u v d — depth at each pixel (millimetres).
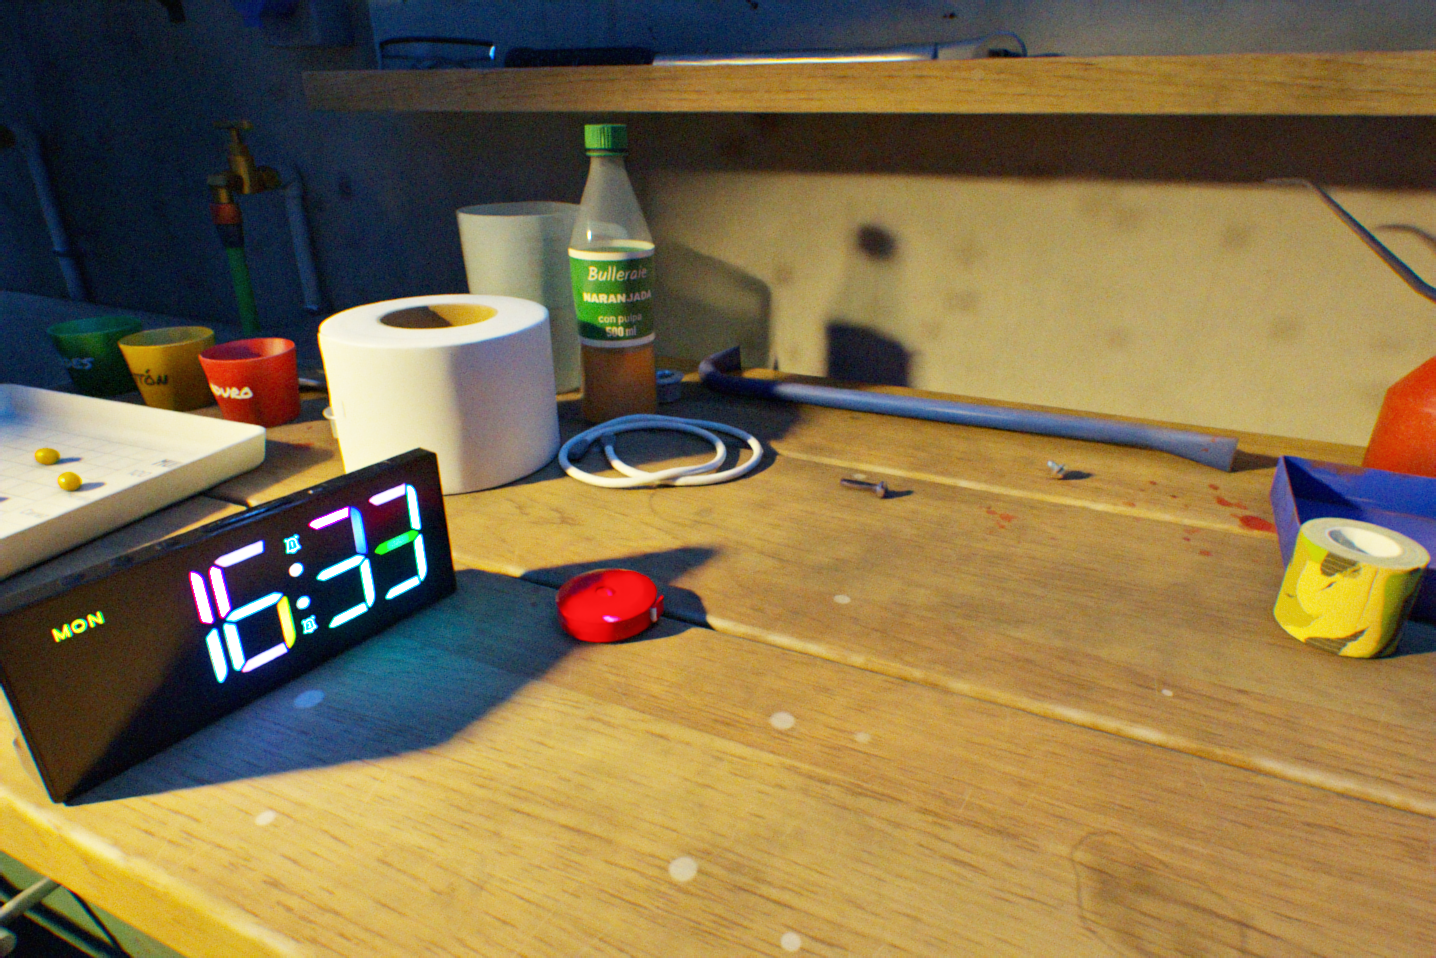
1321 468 538
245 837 293
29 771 311
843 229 769
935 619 420
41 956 932
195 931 277
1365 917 266
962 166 707
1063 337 725
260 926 262
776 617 422
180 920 279
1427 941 258
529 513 529
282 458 611
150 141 1103
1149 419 695
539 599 436
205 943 277
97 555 478
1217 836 295
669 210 833
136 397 739
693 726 347
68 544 476
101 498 487
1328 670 383
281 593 359
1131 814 304
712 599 437
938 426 678
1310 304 642
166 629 323
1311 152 608
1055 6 614
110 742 315
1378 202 602
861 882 277
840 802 309
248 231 1090
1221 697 365
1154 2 589
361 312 587
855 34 676
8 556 447
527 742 338
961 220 724
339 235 1027
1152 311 689
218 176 918
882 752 333
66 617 293
